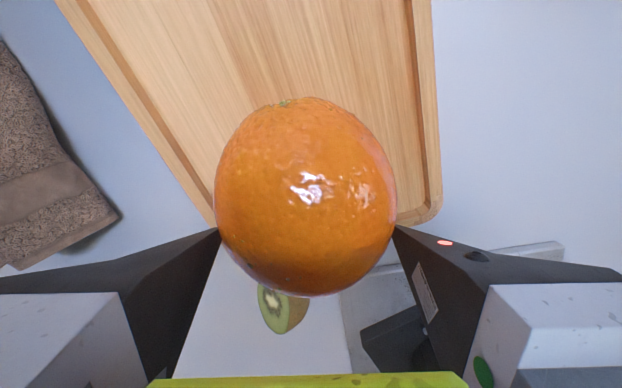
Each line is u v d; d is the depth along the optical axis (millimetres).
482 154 215
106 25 110
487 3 183
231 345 282
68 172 203
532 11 184
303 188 77
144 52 115
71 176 204
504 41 190
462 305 64
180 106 128
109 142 217
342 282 93
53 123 213
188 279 83
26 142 184
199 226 239
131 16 109
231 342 281
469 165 218
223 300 264
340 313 267
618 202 226
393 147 146
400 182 158
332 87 128
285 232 79
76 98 207
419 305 88
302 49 119
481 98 202
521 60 194
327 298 261
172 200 232
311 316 268
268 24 113
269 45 117
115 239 245
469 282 61
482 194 226
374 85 128
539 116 205
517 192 225
